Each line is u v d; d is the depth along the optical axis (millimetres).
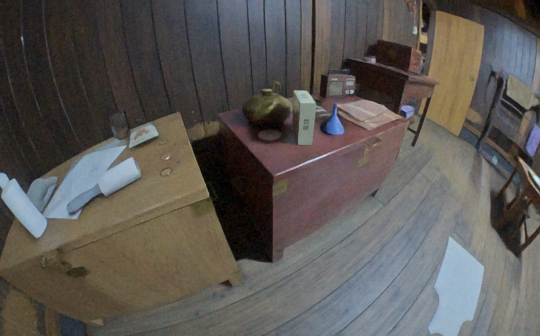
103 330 448
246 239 925
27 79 241
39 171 484
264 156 510
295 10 744
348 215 1000
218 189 1217
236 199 1088
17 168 319
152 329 531
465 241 682
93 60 451
